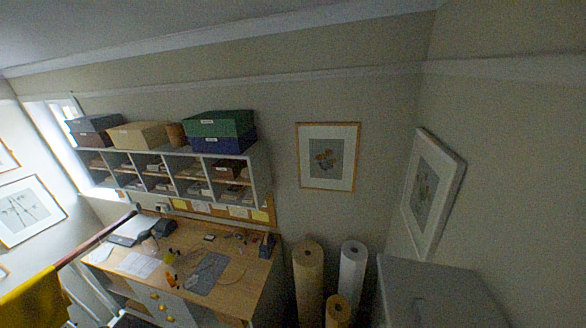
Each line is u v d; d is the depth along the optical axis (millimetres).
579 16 264
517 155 354
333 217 1309
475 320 356
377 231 1254
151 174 1318
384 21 773
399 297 404
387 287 424
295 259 1243
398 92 870
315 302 1374
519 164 349
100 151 1342
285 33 896
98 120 1290
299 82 977
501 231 379
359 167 1090
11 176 1754
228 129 958
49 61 1384
